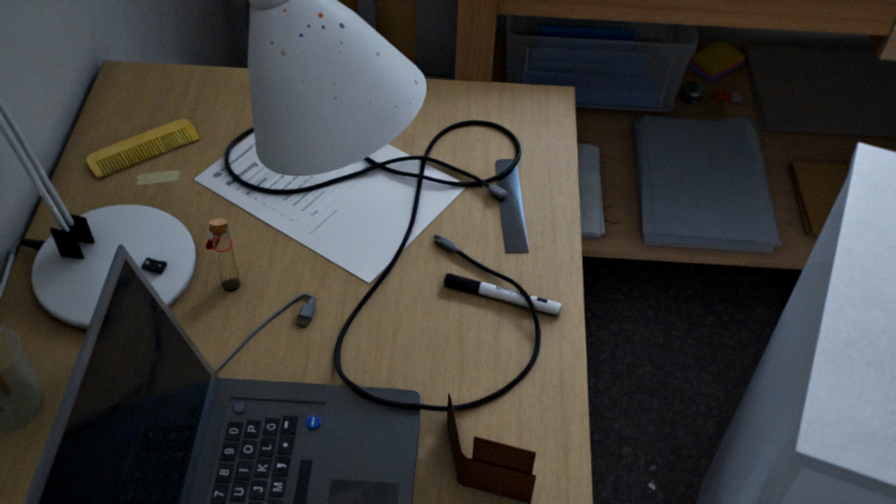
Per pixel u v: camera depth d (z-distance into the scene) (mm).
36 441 1050
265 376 1110
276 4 805
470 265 1224
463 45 1558
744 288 2166
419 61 2501
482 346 1144
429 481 1030
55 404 1080
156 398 953
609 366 2023
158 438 949
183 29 1896
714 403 1971
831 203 1975
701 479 1860
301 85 821
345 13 839
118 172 1316
